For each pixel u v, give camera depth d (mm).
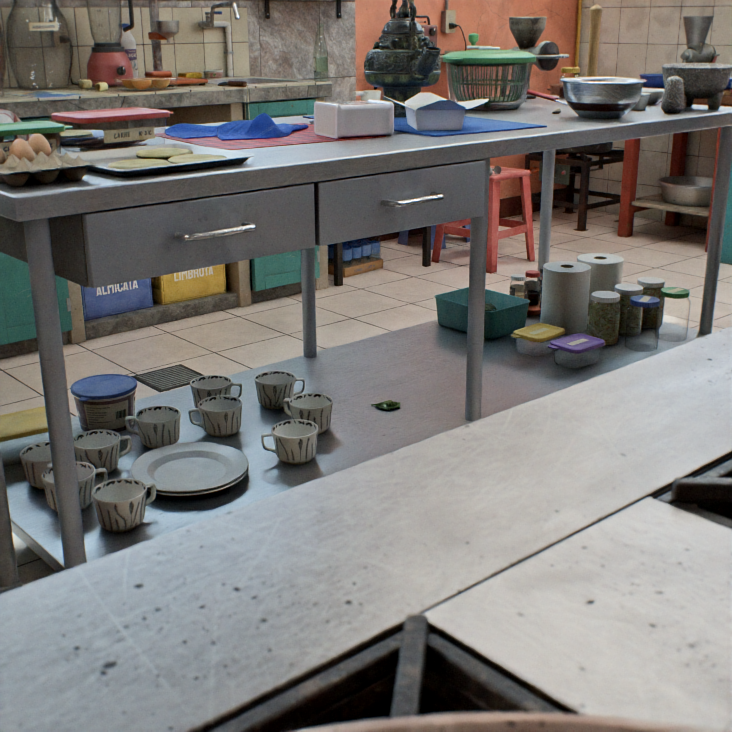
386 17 5099
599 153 5826
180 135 2268
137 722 461
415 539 621
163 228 1717
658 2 5651
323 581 575
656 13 5675
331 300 4327
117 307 3916
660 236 5540
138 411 2324
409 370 2806
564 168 5668
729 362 932
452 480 699
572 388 871
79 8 4035
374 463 726
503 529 633
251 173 1803
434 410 2520
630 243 5374
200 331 3910
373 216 2027
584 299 3100
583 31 6067
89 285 1667
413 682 468
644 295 2971
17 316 3566
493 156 2211
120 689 483
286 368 2828
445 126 2342
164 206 1708
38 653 511
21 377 3420
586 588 567
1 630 530
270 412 2513
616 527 634
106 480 2049
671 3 5593
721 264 4911
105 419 2352
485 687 491
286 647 515
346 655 513
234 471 2129
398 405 2535
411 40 2589
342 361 2882
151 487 1992
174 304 4059
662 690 481
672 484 697
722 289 4464
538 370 2800
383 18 5088
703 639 520
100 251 1650
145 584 572
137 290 3958
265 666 500
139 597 560
